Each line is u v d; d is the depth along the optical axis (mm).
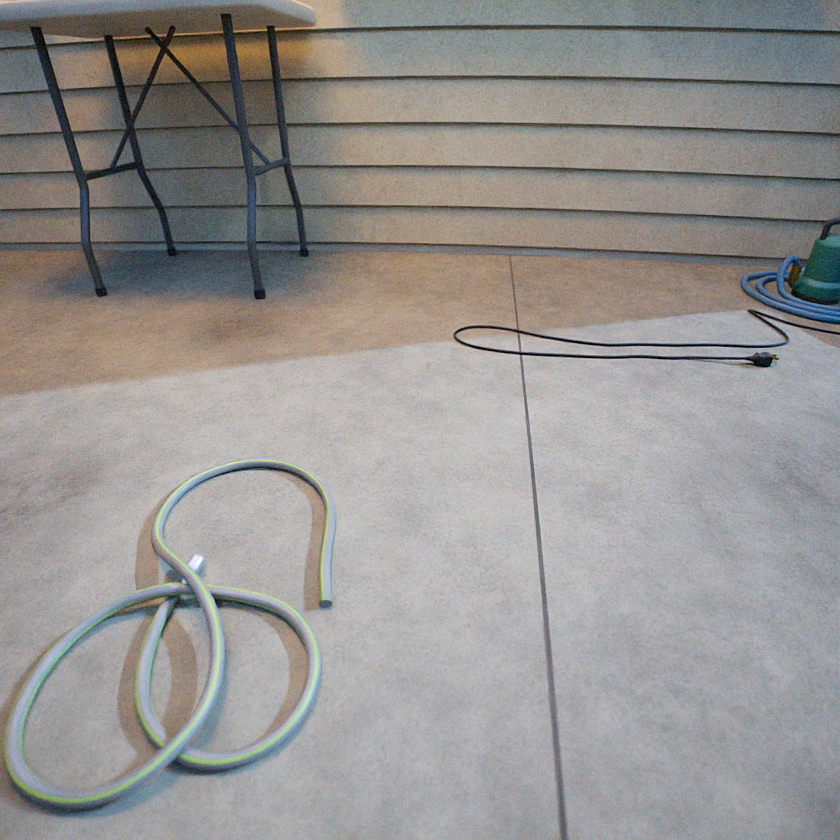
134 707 517
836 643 569
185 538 718
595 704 520
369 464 857
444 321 1351
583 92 1557
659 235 1760
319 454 880
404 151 1705
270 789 456
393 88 1609
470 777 465
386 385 1074
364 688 538
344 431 937
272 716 512
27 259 1929
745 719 502
